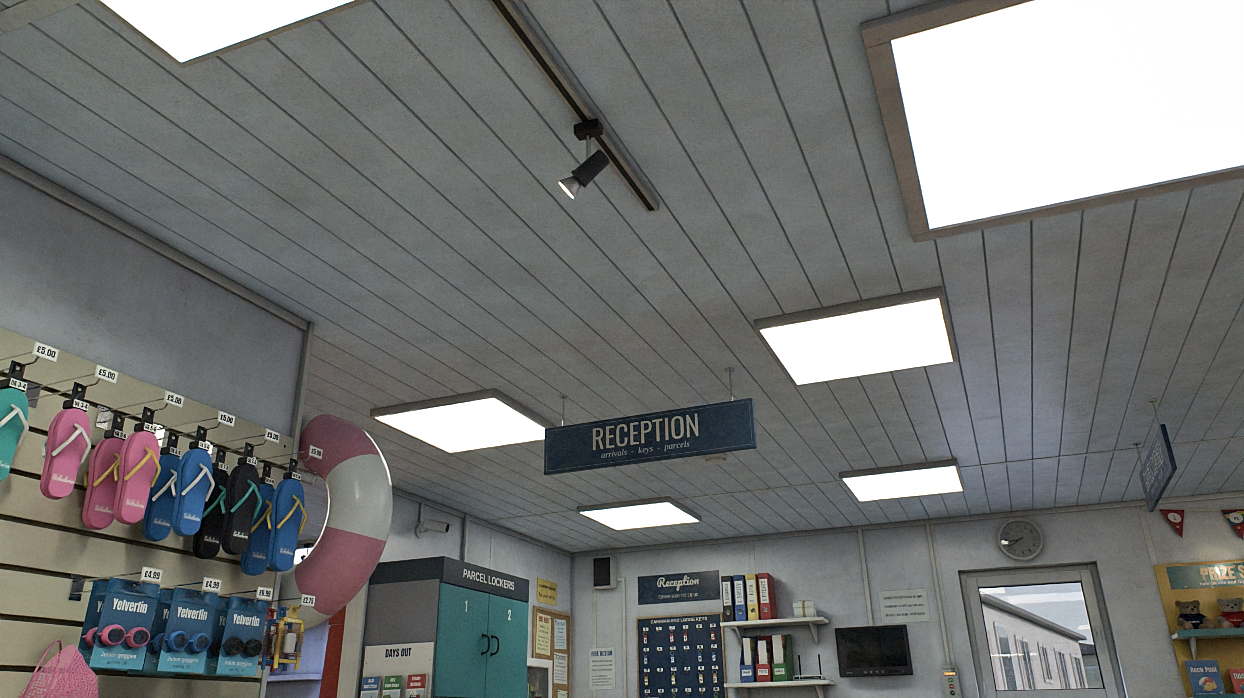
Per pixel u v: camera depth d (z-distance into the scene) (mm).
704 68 1851
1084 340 3209
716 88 1910
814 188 2271
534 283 2727
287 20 1662
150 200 2273
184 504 2173
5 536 1941
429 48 1784
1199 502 5411
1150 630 5277
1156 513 5476
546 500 5303
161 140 2047
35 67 1821
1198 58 1837
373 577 4637
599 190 2263
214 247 2495
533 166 2162
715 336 3120
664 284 2748
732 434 3297
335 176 2187
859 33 1767
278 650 2345
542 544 6438
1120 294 2868
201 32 1687
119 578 1968
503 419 3801
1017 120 2012
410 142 2066
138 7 1629
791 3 1690
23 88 1879
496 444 4131
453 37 1757
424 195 2271
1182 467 4834
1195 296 2892
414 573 4550
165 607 2114
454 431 3941
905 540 5974
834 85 1908
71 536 2076
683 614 6346
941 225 2428
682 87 1905
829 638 5938
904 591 5861
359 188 2237
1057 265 2679
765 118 2007
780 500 5402
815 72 1869
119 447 2145
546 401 3707
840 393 3678
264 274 2646
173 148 2075
